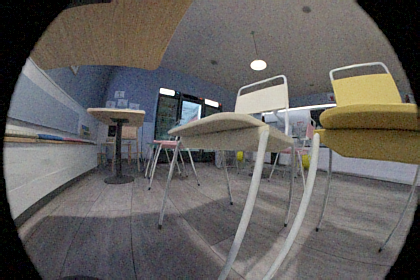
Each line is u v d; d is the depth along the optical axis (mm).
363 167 1173
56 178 382
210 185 1285
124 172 1531
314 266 204
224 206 787
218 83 4323
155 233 438
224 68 3292
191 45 2242
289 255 301
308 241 344
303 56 1928
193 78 3809
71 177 623
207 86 4193
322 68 2017
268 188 1189
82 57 149
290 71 2781
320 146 2274
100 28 93
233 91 4947
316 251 269
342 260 155
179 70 3386
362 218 297
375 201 355
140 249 319
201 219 610
